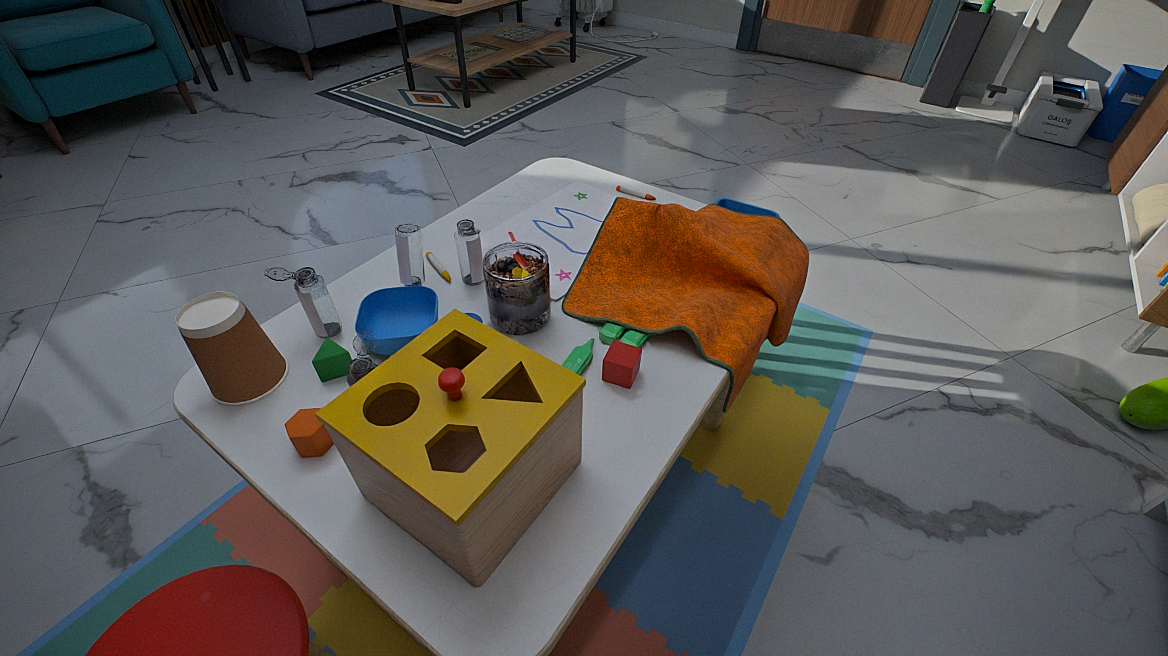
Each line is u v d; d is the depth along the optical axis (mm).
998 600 939
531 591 464
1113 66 2477
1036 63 2634
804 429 1204
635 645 874
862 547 1009
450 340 538
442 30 3621
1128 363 1386
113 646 603
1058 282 1643
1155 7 2293
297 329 701
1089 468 1145
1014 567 983
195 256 1656
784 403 1259
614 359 620
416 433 425
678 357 677
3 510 1024
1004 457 1163
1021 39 2553
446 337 509
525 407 446
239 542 986
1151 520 1055
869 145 2366
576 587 467
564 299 747
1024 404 1276
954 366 1367
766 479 1108
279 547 981
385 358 666
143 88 2255
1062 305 1560
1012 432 1214
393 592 460
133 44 2144
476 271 759
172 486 1073
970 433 1210
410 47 3319
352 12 2835
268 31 2716
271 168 2097
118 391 1252
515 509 457
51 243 1696
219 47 2800
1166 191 1644
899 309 1531
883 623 909
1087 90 2424
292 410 603
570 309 734
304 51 2709
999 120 2612
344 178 2045
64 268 1600
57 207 1860
